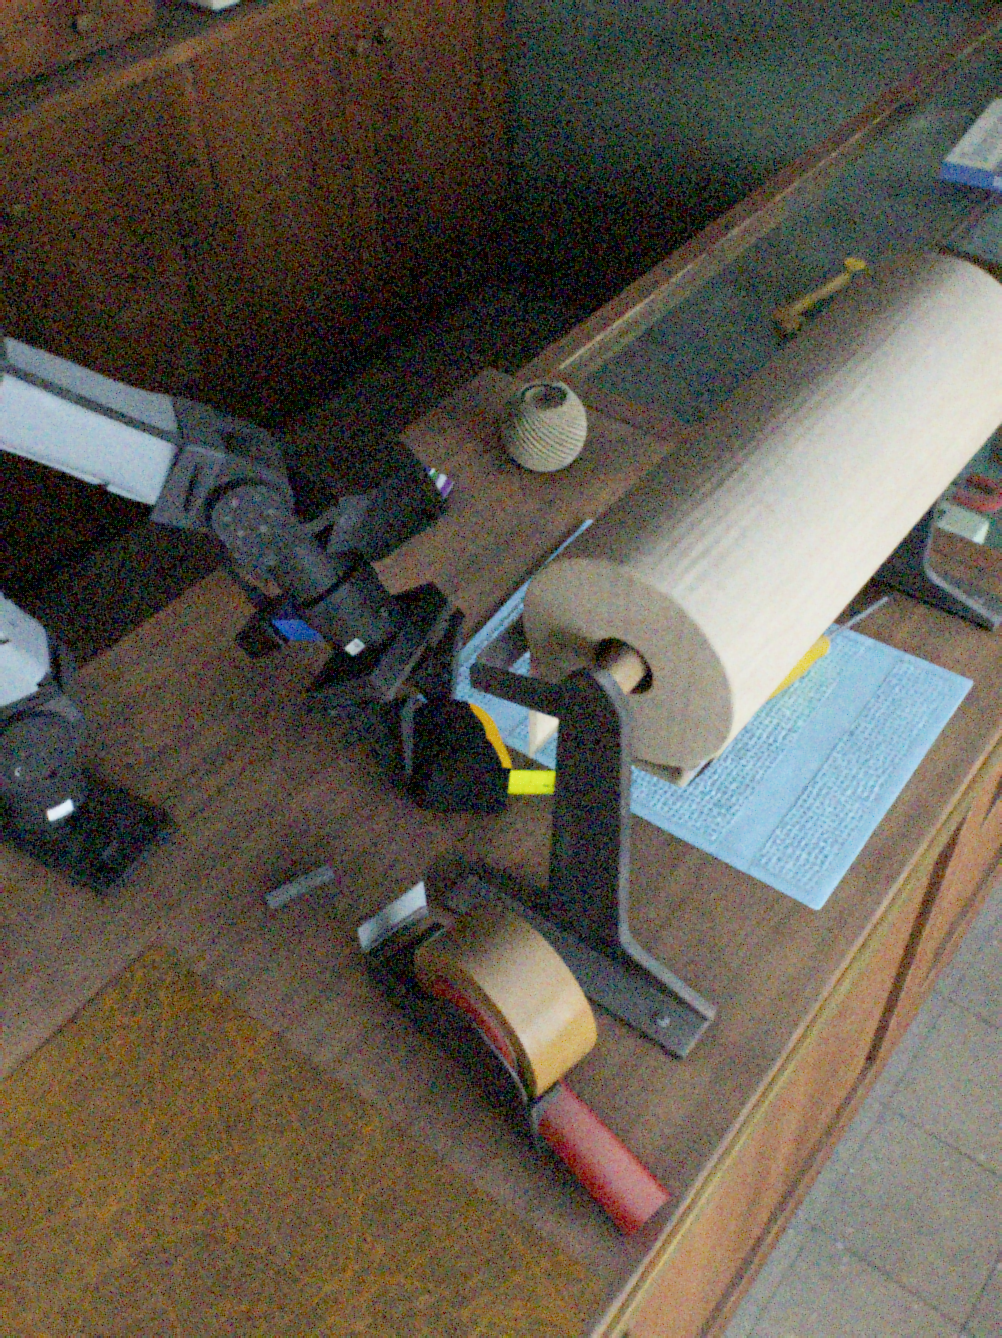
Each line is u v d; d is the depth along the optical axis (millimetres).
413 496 860
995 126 1730
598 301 3170
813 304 1468
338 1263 765
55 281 2226
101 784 1004
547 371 1397
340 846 972
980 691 1067
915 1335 1591
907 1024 1728
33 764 909
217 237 2464
